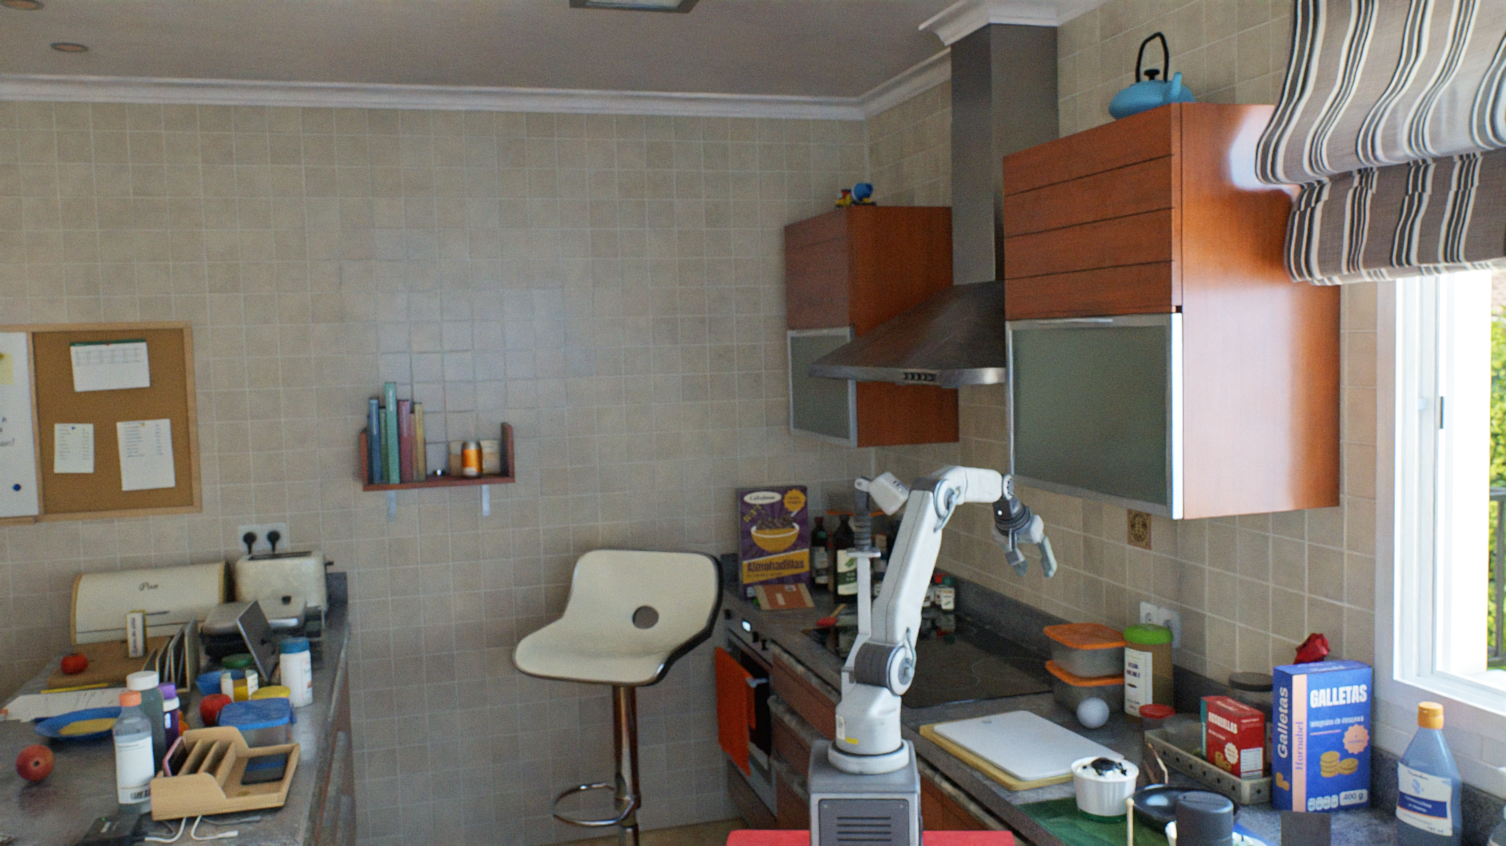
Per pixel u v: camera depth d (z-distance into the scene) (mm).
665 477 4204
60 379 3648
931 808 2592
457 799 4064
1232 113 2099
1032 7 3019
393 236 3907
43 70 3495
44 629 3683
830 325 3760
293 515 3868
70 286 3652
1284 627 2368
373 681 3966
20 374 3617
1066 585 3156
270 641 3112
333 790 2902
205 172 3740
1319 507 2197
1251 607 2459
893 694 1882
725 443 4258
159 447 3735
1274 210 2135
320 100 3807
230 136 3754
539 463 4080
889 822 1784
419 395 3957
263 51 3356
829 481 4375
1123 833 2049
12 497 3629
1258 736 2181
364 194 3875
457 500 4010
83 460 3677
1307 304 2165
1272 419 2158
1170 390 2104
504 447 3956
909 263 3648
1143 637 2590
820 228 3808
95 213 3660
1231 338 2124
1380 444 2107
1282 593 2369
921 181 3913
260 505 3838
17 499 3633
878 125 4239
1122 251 2224
